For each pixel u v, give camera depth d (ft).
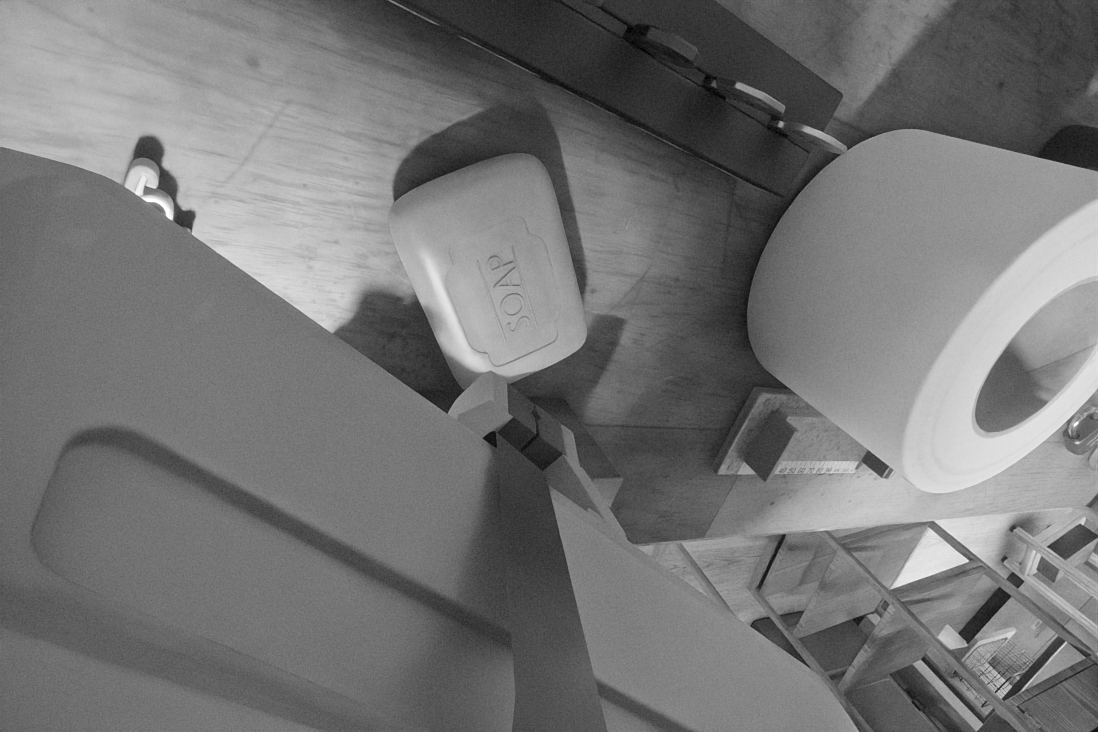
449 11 0.545
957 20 0.927
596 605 0.312
